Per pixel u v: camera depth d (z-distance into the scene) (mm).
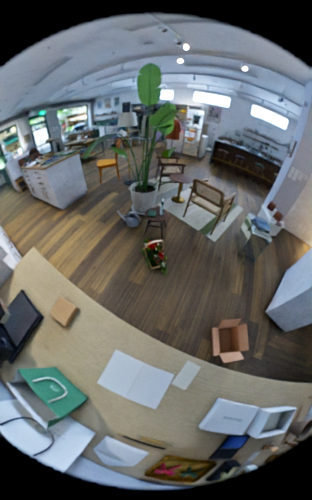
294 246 2019
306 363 774
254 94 2021
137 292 1470
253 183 3607
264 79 871
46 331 399
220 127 4514
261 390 271
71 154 1836
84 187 2486
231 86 2113
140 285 1520
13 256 980
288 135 2968
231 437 147
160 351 404
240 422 184
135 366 368
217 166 4120
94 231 1979
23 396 129
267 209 2051
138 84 719
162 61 1298
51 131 4833
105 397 287
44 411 133
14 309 396
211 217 2275
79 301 493
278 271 1668
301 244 2077
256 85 1346
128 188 2737
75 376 318
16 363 279
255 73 810
